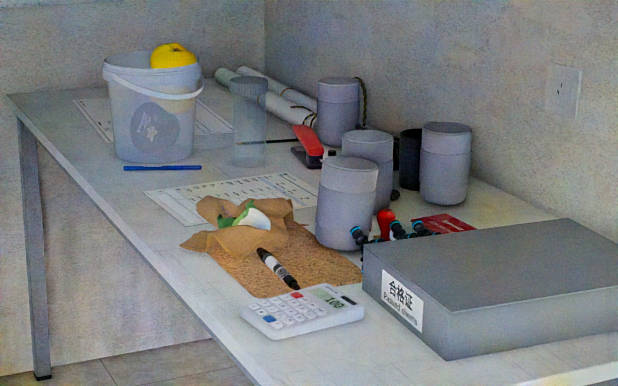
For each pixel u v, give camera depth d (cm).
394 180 211.7
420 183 198.4
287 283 158.9
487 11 206.1
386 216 172.5
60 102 269.1
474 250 156.5
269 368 136.0
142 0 285.9
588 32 181.0
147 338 315.1
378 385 132.2
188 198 198.9
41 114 257.3
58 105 266.1
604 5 176.7
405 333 146.2
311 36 276.3
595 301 144.9
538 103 195.4
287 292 157.8
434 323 140.2
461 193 196.0
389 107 244.5
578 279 146.7
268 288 159.1
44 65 279.9
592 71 181.2
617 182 178.9
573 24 184.1
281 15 291.4
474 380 133.8
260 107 267.2
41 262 287.4
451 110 221.5
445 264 151.1
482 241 160.0
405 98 237.6
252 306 150.1
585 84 183.2
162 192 202.1
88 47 283.4
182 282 161.8
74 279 300.3
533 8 193.4
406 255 154.2
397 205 197.3
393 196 198.9
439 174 193.9
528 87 197.5
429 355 140.1
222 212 178.0
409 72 234.8
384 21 241.9
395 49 239.0
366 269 158.0
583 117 184.7
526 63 197.2
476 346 139.5
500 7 202.3
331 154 204.2
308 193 202.8
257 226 174.4
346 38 259.2
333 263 168.8
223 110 263.7
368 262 157.1
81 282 301.4
